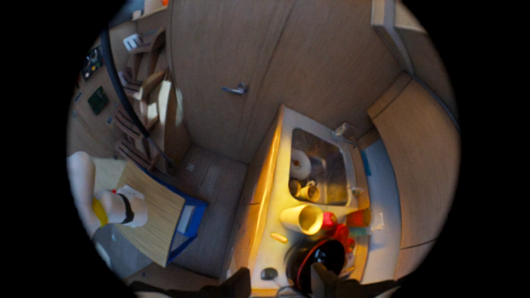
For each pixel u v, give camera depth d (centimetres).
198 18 24.9
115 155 52.9
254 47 37.7
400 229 15.1
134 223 18.0
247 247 28.7
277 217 30.0
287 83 49.2
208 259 63.6
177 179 95.8
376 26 12.1
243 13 25.0
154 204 30.3
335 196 50.9
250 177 86.0
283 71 44.7
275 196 33.6
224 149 116.9
